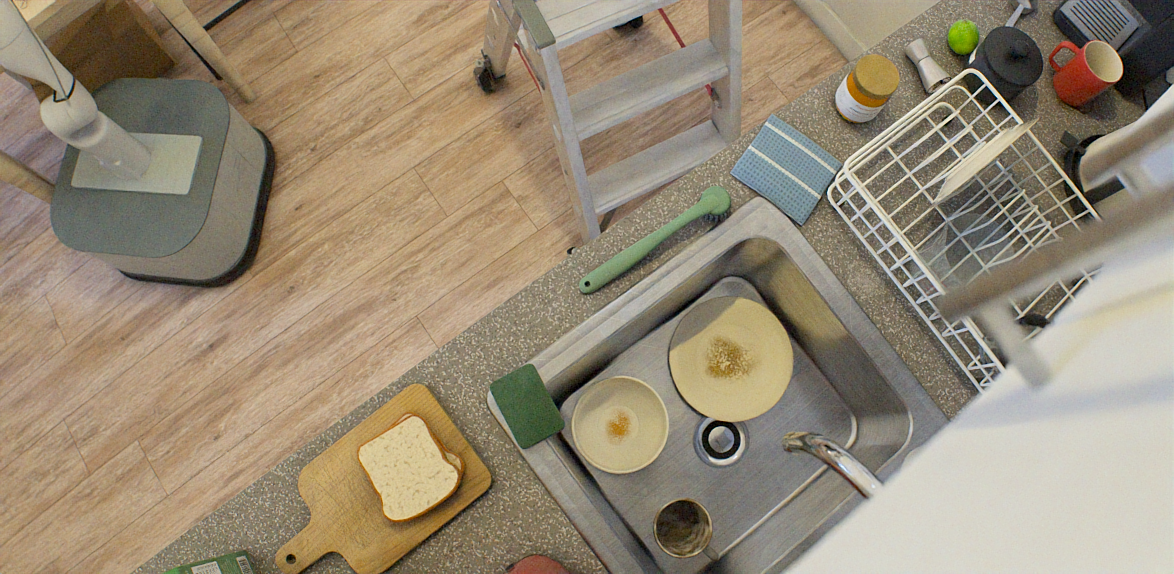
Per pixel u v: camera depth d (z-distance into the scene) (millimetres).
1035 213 1100
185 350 1759
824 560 233
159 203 1559
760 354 1162
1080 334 244
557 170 1999
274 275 1839
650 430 1099
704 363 1149
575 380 1076
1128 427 160
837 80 1122
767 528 1060
